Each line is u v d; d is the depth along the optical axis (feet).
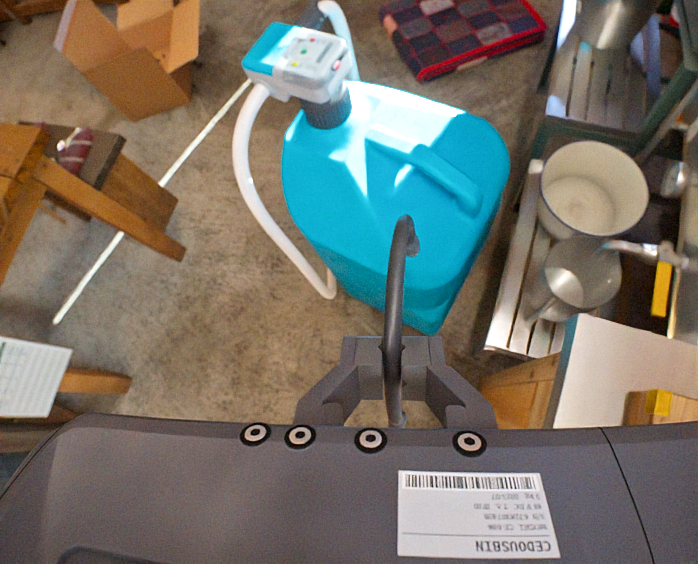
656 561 0.207
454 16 4.908
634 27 2.805
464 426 0.344
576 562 0.219
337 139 2.439
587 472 0.268
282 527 0.260
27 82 7.110
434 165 2.355
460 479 0.277
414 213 2.531
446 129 2.602
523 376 2.115
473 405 0.362
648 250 1.954
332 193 2.540
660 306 1.807
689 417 0.893
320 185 2.561
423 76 4.861
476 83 4.880
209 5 6.445
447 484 0.275
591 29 3.013
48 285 5.424
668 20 4.131
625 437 0.288
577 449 0.285
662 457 0.267
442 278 2.594
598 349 1.135
